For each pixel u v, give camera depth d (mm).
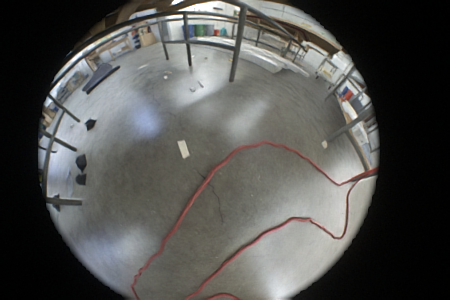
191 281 194
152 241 275
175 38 2212
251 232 300
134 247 247
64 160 385
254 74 777
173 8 205
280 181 382
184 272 218
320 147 456
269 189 370
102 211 295
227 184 384
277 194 359
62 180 304
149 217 320
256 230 302
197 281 196
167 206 345
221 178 394
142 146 448
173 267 226
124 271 162
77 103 870
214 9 1542
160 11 220
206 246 280
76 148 437
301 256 198
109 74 1094
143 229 294
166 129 486
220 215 335
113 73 1123
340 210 253
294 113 567
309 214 298
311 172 390
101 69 1026
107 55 2603
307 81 984
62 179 308
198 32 2224
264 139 467
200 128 487
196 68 792
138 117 529
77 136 498
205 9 1457
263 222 314
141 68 941
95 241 202
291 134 487
